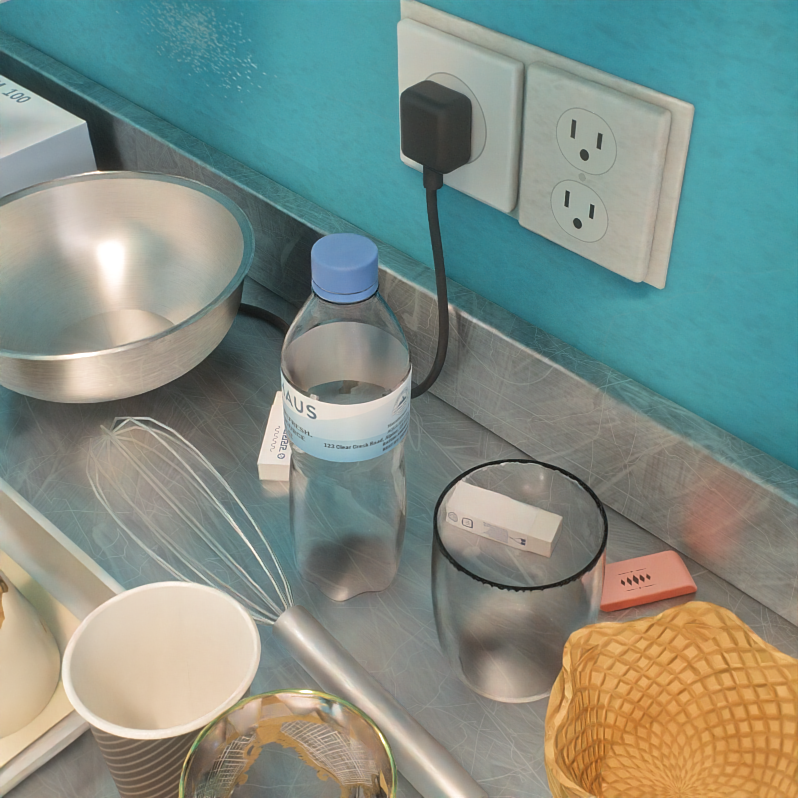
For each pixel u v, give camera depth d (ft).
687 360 1.866
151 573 1.989
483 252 2.117
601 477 2.049
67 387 2.123
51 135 2.749
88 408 2.328
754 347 1.747
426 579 1.963
